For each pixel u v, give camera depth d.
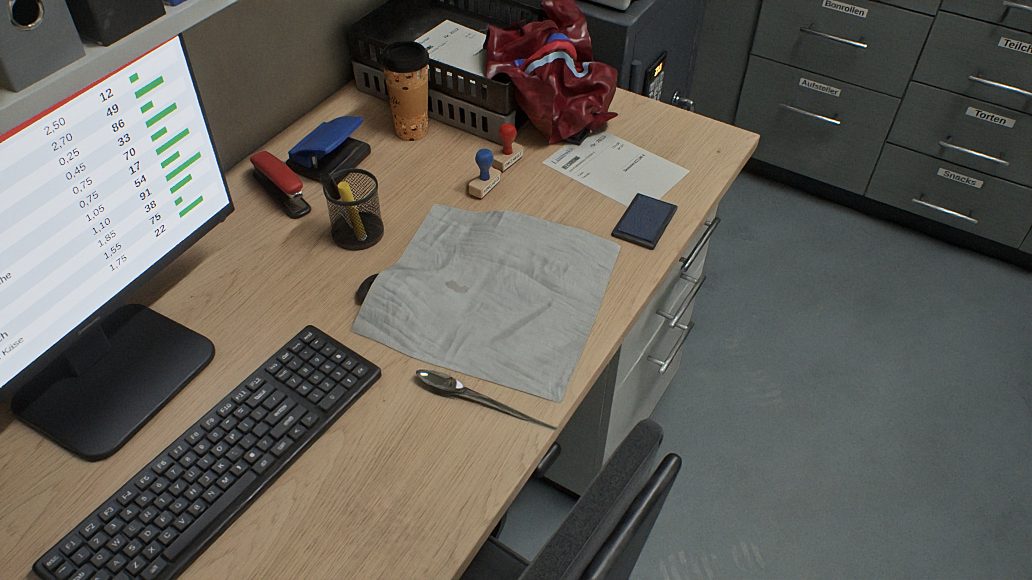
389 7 1.605
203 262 1.290
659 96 1.941
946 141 2.160
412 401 1.113
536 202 1.394
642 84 1.849
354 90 1.617
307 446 1.055
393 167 1.455
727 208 2.518
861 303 2.255
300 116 1.559
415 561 0.959
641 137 1.520
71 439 1.053
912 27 2.056
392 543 0.974
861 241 2.423
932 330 2.190
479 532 0.984
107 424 1.069
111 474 1.034
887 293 2.281
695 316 2.218
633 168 1.458
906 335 2.178
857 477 1.887
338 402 1.095
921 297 2.272
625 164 1.465
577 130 1.473
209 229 1.185
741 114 2.461
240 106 1.417
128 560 0.941
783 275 2.325
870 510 1.830
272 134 1.512
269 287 1.255
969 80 2.062
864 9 2.089
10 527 0.984
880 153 2.325
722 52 2.389
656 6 1.727
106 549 0.948
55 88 0.774
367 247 1.311
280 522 0.991
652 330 1.588
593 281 1.264
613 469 0.772
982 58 2.014
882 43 2.118
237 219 1.359
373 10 1.570
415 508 1.005
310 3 1.465
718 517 1.816
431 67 1.468
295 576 0.946
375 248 1.315
